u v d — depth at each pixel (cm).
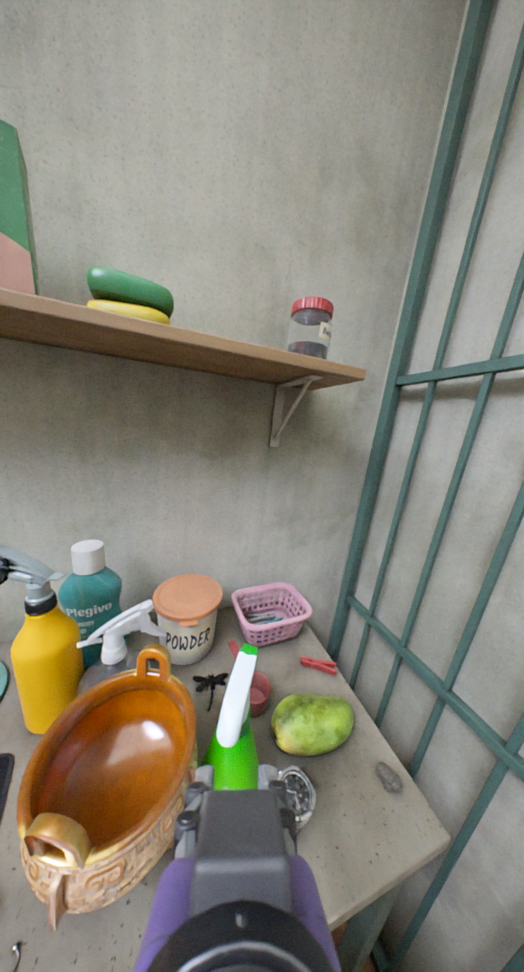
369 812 31.3
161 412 47.6
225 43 36.5
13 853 26.0
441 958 48.3
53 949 21.6
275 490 60.5
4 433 40.9
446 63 46.4
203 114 37.9
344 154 45.3
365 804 32.0
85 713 28.0
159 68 35.1
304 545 68.4
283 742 34.2
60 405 42.3
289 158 42.8
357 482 68.1
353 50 41.5
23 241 28.3
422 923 51.9
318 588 74.9
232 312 46.7
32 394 40.7
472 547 43.6
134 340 31.8
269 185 43.0
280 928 7.1
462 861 44.9
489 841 41.1
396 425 58.2
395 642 53.5
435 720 45.7
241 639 54.8
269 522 62.6
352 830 29.8
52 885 17.9
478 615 39.4
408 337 51.4
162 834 21.6
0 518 44.1
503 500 39.6
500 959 39.7
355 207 48.4
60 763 26.7
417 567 53.2
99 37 32.6
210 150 39.3
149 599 57.9
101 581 42.7
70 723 26.6
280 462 58.8
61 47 31.9
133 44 33.7
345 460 64.7
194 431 50.5
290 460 59.5
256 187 42.5
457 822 45.7
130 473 48.9
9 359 38.6
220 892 7.6
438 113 48.4
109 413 44.9
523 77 37.5
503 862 39.4
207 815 9.6
